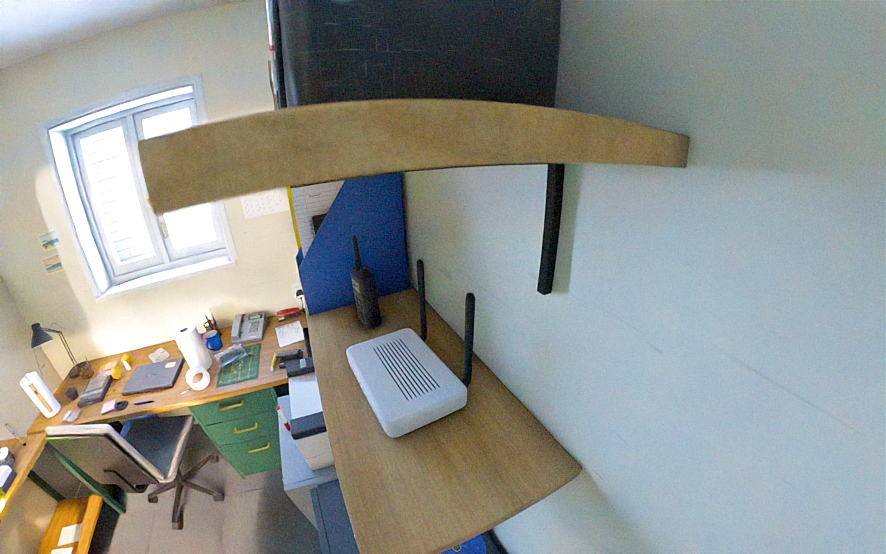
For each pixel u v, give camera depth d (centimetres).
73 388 104.0
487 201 39.1
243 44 112.2
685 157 14.9
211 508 126.5
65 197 98.3
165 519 113.7
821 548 7.3
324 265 63.4
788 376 11.1
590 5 16.9
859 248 7.0
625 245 21.9
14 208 83.2
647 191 18.9
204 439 170.0
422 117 8.3
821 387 9.1
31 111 72.3
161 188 6.2
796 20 6.3
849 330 7.7
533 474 31.0
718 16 9.7
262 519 126.0
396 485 31.1
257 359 139.8
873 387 6.4
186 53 101.9
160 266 148.7
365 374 43.9
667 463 20.1
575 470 30.6
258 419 135.2
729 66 10.6
